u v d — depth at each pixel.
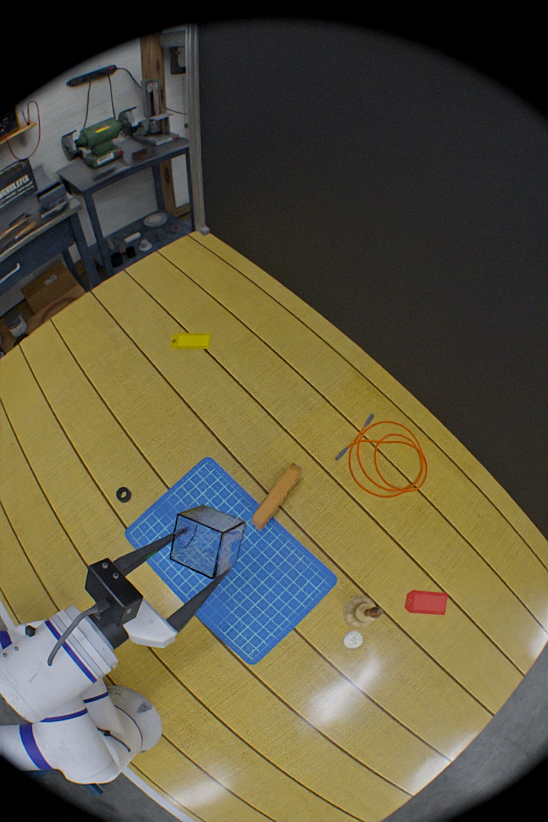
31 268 1.263
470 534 0.938
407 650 0.808
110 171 1.336
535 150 0.365
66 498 0.913
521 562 0.905
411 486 0.975
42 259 1.277
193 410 1.039
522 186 0.444
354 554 0.907
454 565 0.902
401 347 1.012
